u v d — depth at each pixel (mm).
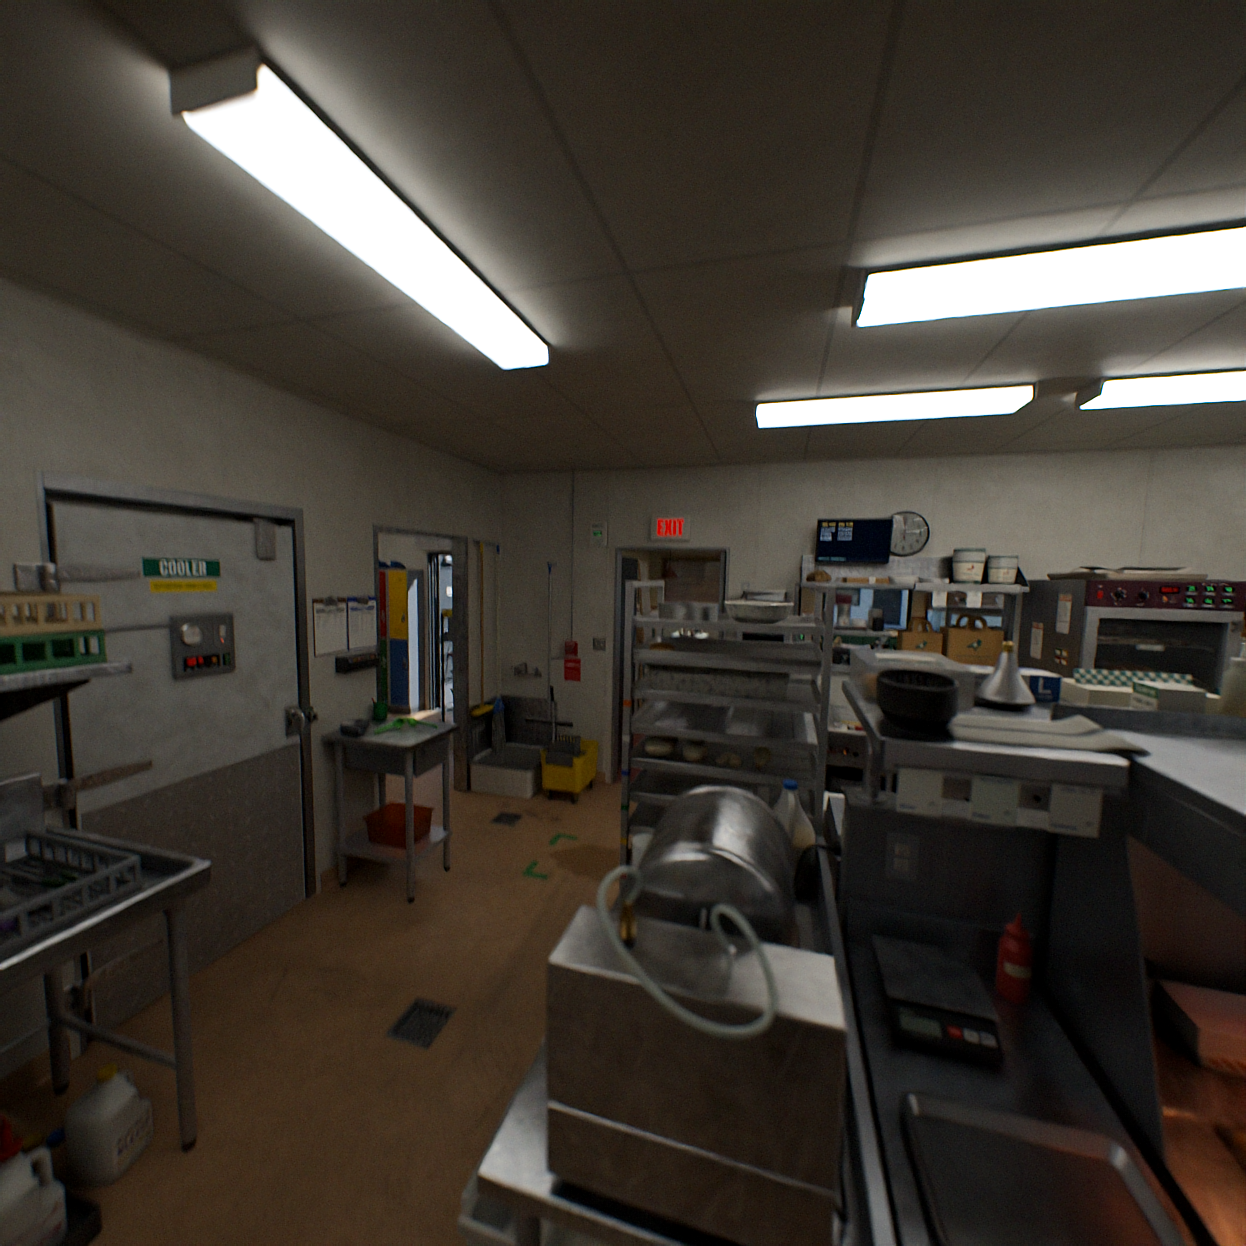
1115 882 983
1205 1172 822
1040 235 1354
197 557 2264
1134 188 1188
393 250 1352
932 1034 1027
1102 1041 998
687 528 4189
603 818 3936
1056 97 970
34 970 1227
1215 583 2678
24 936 1305
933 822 1279
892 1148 847
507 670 4796
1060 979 1147
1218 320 1764
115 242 1466
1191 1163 834
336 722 3027
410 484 3535
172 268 1588
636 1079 728
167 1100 1790
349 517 3050
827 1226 669
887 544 3724
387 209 1213
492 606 4624
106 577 1951
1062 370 2202
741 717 2012
